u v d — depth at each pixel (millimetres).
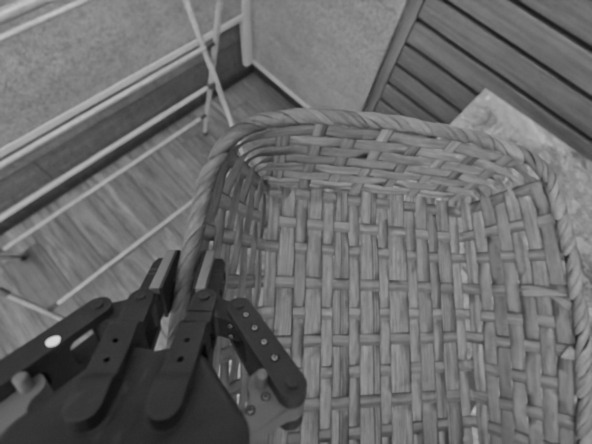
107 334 130
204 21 1274
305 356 274
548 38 741
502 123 629
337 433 269
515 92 868
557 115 844
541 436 257
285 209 292
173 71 1371
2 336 1176
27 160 1171
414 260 313
